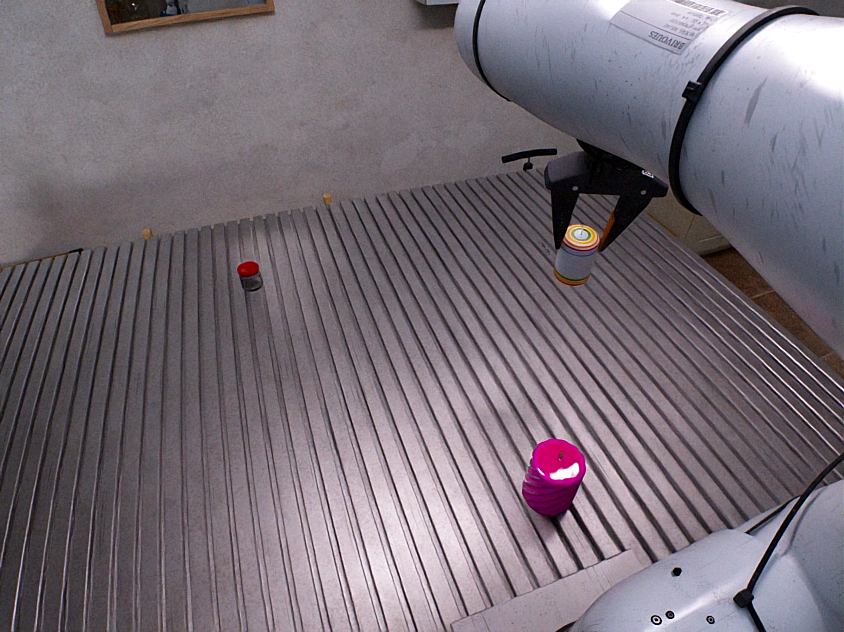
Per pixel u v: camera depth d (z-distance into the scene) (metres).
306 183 1.863
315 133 1.749
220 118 1.596
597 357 0.900
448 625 0.570
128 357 0.889
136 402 0.812
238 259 1.114
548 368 0.883
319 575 0.613
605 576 0.598
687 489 0.699
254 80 1.558
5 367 0.863
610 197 1.329
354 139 1.817
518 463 0.736
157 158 1.601
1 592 0.580
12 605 0.560
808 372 0.863
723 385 0.843
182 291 1.034
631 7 0.222
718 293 1.033
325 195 1.872
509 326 0.955
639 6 0.220
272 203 1.865
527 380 0.855
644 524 0.661
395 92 1.755
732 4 0.198
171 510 0.672
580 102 0.253
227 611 0.576
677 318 0.972
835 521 0.346
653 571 0.399
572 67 0.248
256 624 0.566
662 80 0.203
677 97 0.196
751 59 0.169
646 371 0.874
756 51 0.168
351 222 1.227
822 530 0.354
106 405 0.812
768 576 0.361
